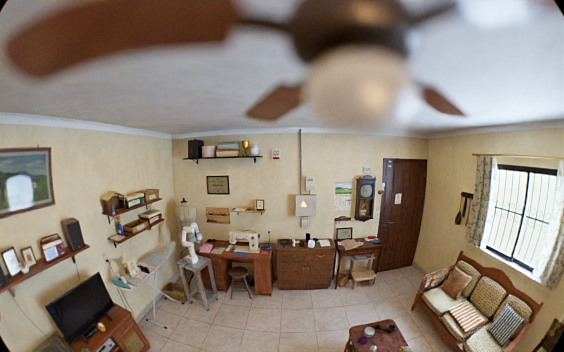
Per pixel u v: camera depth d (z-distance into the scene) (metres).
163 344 1.226
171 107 1.276
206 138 2.762
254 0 0.349
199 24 0.143
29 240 0.384
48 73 0.084
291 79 0.940
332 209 2.761
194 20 0.136
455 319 0.931
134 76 0.646
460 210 1.783
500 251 0.940
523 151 0.711
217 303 2.197
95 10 0.063
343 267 2.841
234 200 2.825
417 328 1.330
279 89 0.393
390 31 0.144
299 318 1.963
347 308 2.057
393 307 1.860
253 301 2.318
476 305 0.906
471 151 1.582
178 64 0.653
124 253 1.582
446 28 0.299
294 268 2.515
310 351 1.394
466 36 0.280
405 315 1.632
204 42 0.174
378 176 2.679
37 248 0.451
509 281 0.617
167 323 1.588
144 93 0.886
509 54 0.199
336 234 2.748
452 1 0.065
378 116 0.175
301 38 0.189
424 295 1.545
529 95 0.293
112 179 1.533
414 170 2.625
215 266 2.413
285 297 2.424
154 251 2.179
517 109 0.522
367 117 0.179
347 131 0.222
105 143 1.407
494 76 0.388
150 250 2.094
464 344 0.586
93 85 0.565
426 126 1.896
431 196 2.510
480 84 0.523
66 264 0.732
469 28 0.237
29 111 0.362
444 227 2.095
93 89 0.603
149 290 1.860
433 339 1.045
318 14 0.149
